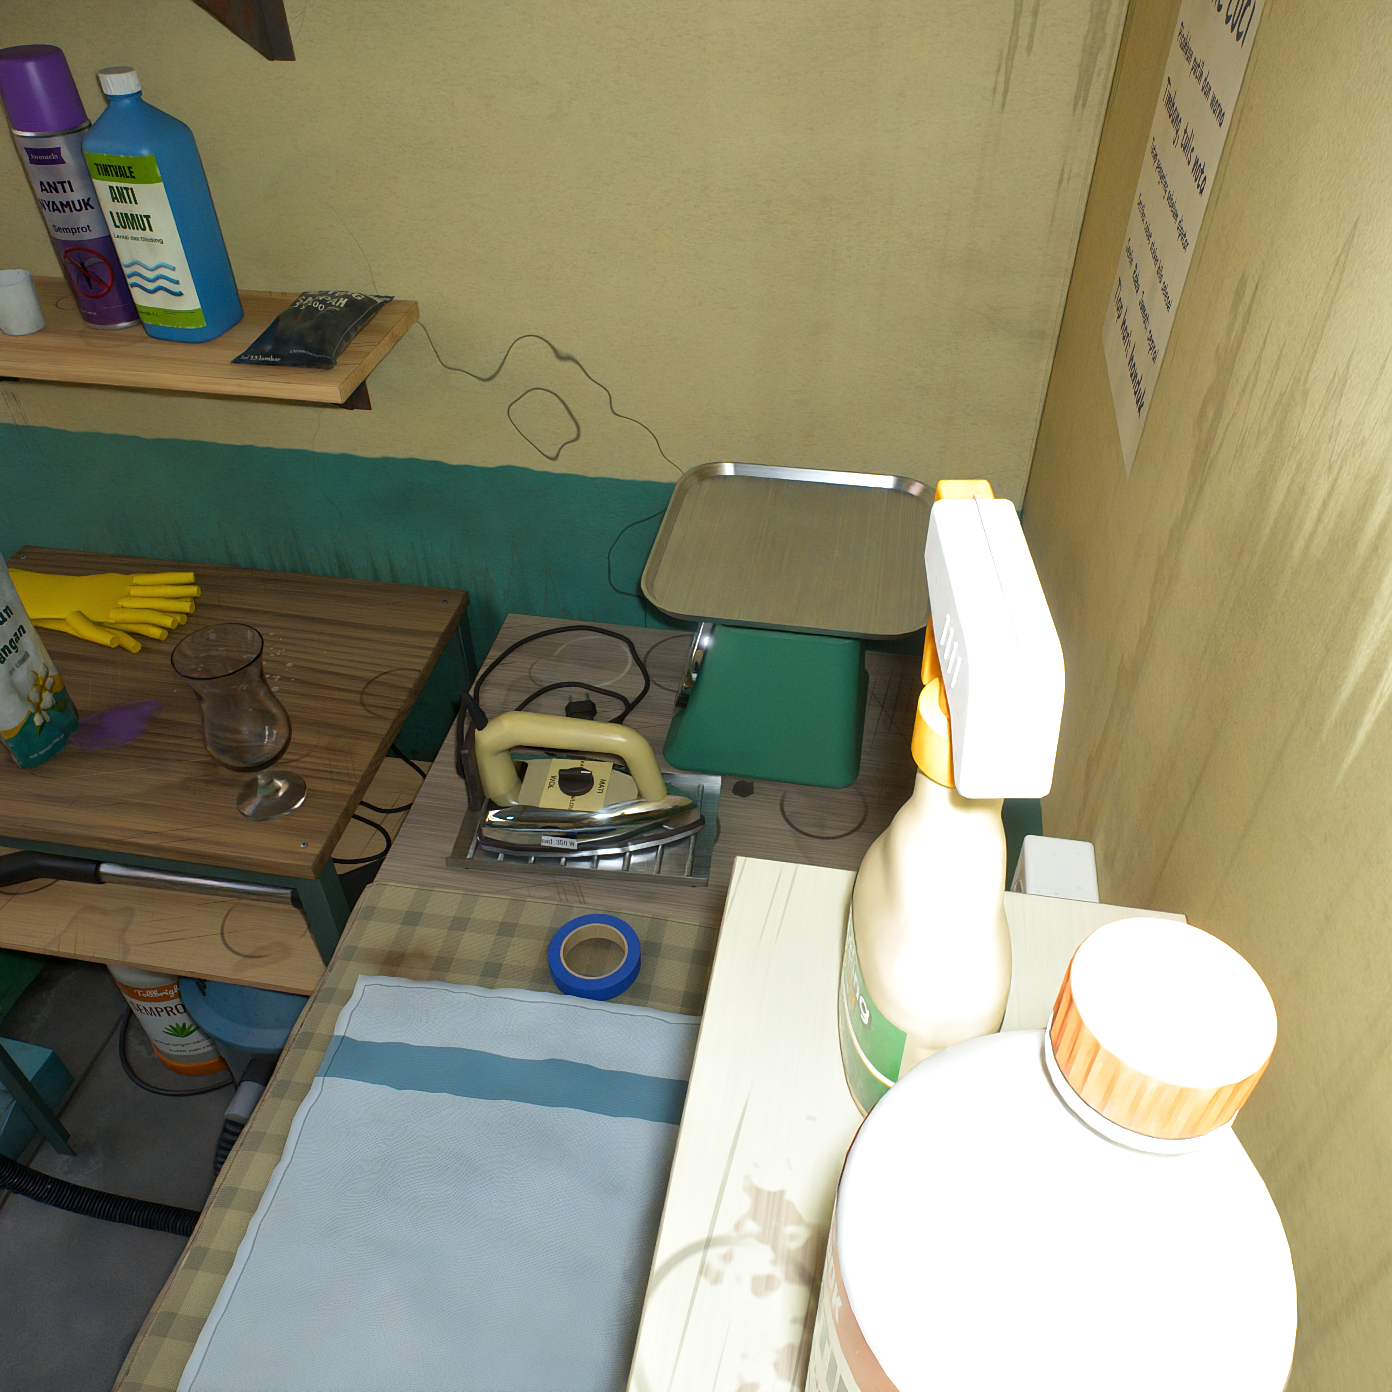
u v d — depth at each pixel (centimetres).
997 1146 19.8
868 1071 39.9
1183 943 18.0
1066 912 49.5
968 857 34.5
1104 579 75.1
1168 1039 16.7
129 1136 173.0
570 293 114.6
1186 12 69.4
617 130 103.5
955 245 104.9
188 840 111.5
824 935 48.7
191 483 139.3
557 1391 74.0
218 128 109.8
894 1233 21.3
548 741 102.8
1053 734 28.5
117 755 120.5
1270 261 48.2
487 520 135.0
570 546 135.4
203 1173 168.5
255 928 134.6
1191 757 51.4
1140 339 72.0
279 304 117.4
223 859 110.5
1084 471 87.1
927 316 109.7
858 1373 22.7
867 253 106.8
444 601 140.4
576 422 124.2
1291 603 41.4
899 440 118.8
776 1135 41.9
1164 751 56.0
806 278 109.4
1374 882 32.6
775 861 51.8
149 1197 165.9
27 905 137.4
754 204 105.7
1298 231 45.2
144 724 124.1
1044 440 111.1
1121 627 68.5
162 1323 78.5
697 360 116.9
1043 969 47.3
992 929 35.6
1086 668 77.7
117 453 138.2
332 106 106.6
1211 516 52.6
